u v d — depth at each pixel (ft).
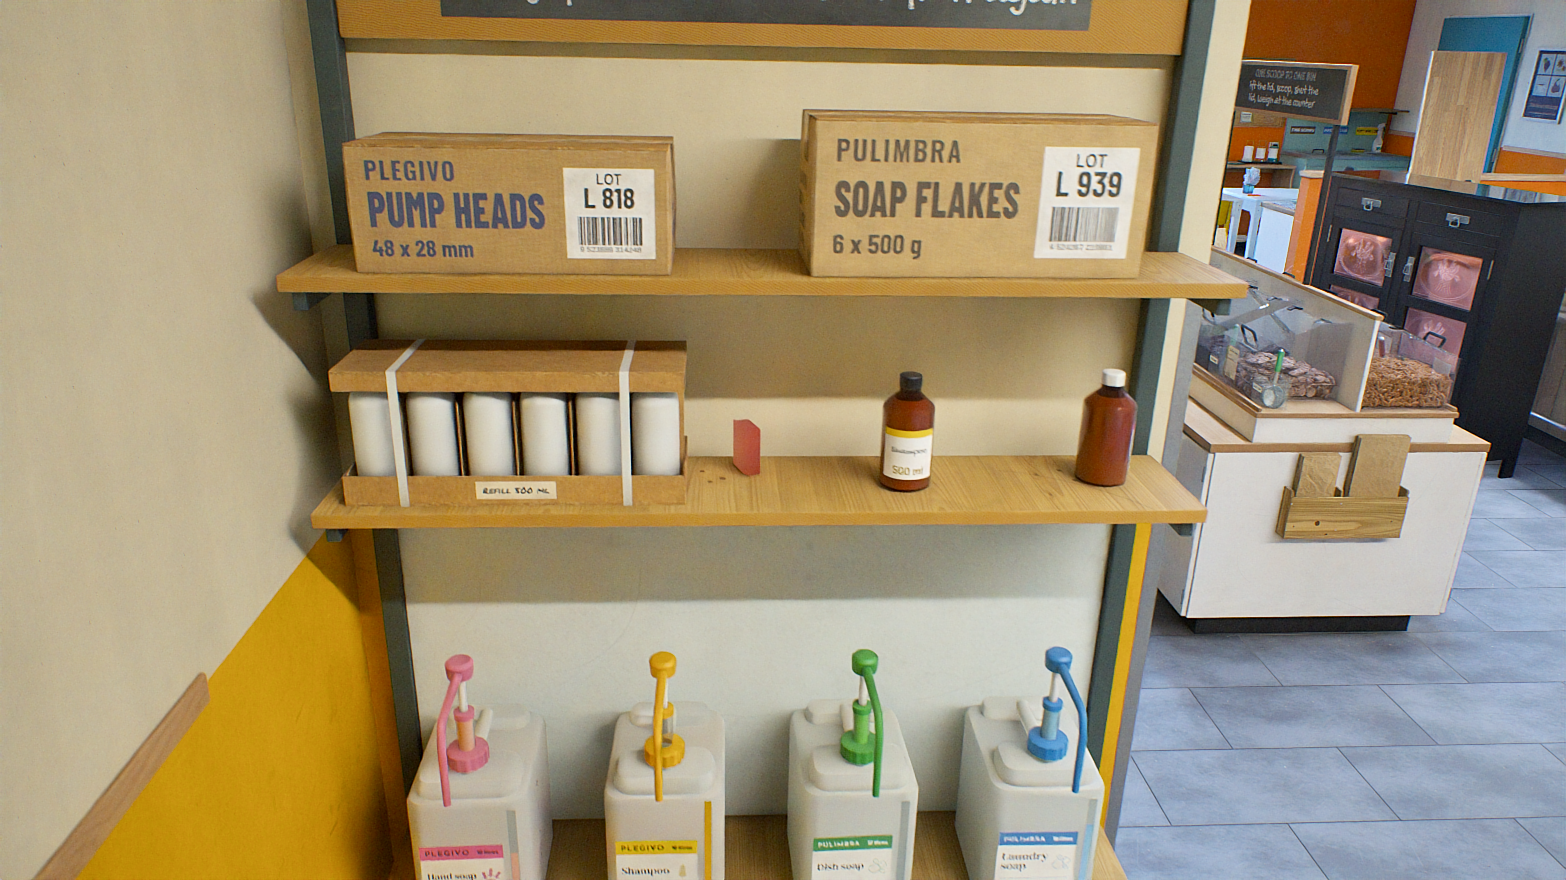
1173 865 8.370
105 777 3.415
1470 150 20.772
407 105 4.986
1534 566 13.380
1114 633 6.048
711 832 5.365
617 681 6.029
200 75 4.053
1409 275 16.214
